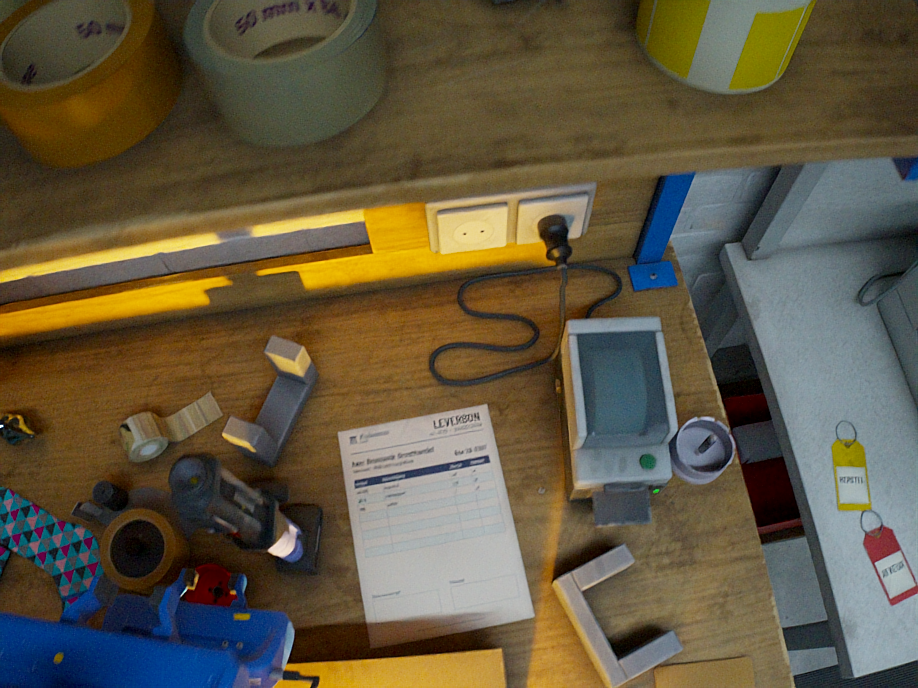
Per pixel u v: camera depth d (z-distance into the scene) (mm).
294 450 967
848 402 1006
